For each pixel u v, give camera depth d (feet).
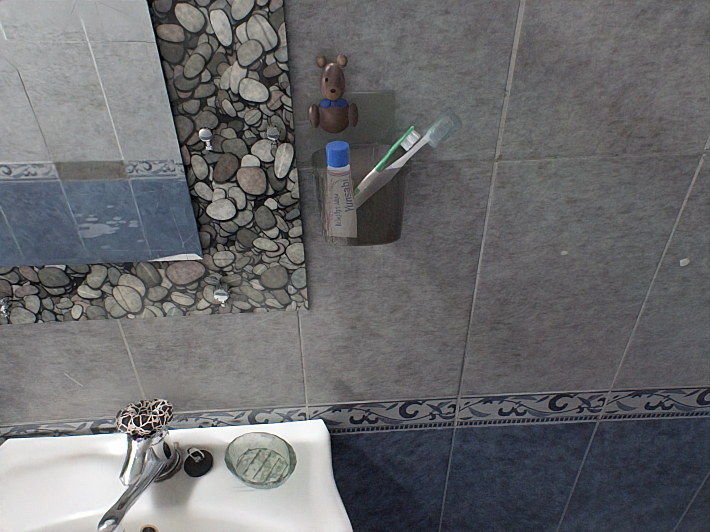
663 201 2.029
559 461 2.943
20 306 2.094
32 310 2.108
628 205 2.030
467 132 1.823
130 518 2.250
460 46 1.662
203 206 1.889
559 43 1.678
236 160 1.797
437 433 2.752
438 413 2.664
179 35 1.567
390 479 2.959
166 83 1.642
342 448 2.780
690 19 1.663
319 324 2.282
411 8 1.593
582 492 3.129
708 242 2.150
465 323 2.327
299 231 1.970
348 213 1.740
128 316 2.153
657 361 2.529
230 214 1.913
